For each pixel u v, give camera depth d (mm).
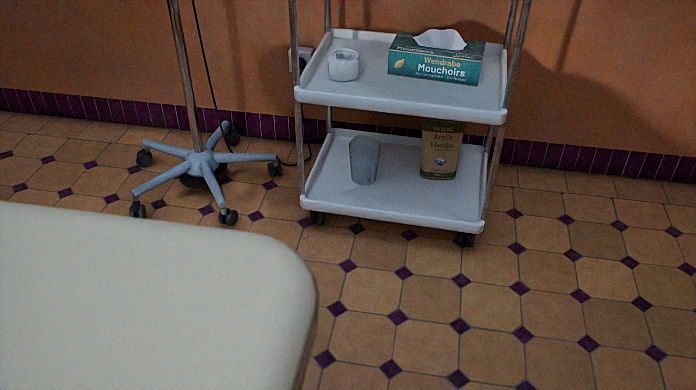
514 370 1325
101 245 591
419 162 1792
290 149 2001
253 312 527
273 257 582
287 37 1803
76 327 511
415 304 1473
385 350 1363
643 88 1715
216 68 1911
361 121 1942
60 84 2053
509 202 1795
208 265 572
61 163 1920
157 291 545
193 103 1658
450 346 1374
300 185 1597
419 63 1477
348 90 1450
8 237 599
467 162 1795
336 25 1752
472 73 1455
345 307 1463
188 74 1603
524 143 1891
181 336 505
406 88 1462
